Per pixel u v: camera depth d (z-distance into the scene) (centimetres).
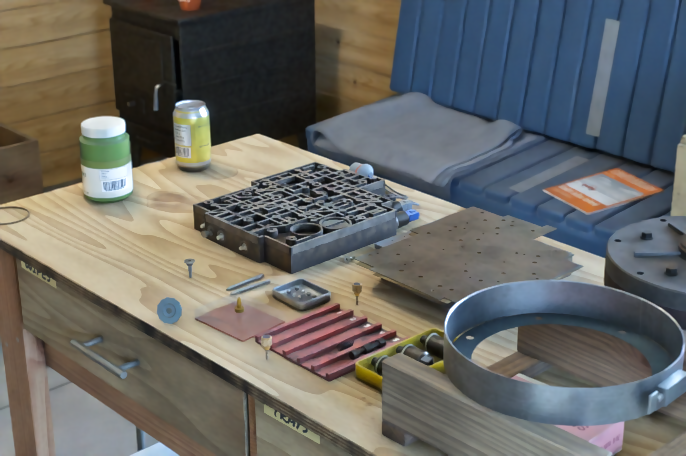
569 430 141.0
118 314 182.0
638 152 370.7
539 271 182.4
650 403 131.1
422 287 177.6
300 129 470.3
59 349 205.7
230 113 444.4
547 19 389.9
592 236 340.8
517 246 190.9
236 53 439.4
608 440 142.2
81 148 216.7
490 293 153.0
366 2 469.7
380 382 157.8
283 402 156.3
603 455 126.6
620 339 150.8
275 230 196.2
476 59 412.2
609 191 357.6
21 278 209.3
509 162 382.4
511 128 393.6
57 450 312.0
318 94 504.6
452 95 422.1
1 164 419.4
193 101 234.2
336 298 183.6
